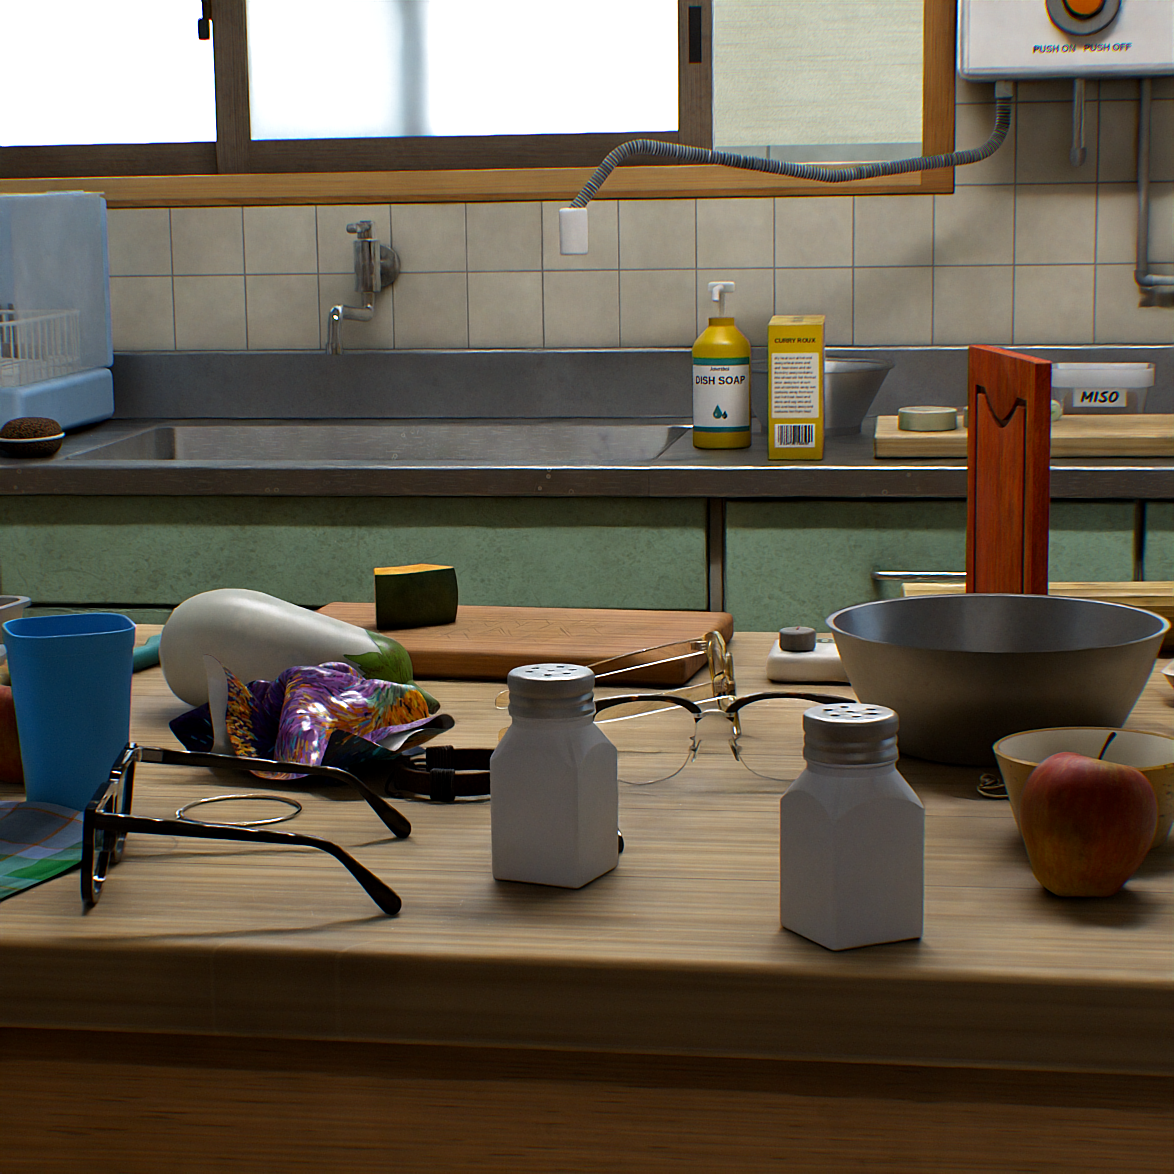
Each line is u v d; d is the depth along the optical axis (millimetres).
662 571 3093
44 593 3240
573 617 1812
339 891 1216
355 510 3149
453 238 3628
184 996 1142
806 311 3557
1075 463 2989
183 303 3715
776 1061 1141
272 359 3691
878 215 3517
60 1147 1212
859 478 3011
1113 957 1093
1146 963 1084
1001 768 1271
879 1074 1134
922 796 1372
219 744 1466
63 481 3188
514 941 1132
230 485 3150
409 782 1395
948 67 3465
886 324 3541
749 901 1186
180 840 1314
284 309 3690
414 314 3657
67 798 1335
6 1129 1215
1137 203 3454
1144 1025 1067
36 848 1288
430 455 3573
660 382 3596
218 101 3696
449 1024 1122
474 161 3645
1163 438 3016
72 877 1249
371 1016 1128
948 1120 1132
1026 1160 1129
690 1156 1156
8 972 1155
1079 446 3032
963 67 3309
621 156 3292
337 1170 1188
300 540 3168
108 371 3665
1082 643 1533
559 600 3122
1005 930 1134
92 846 1174
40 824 1313
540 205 3598
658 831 1312
